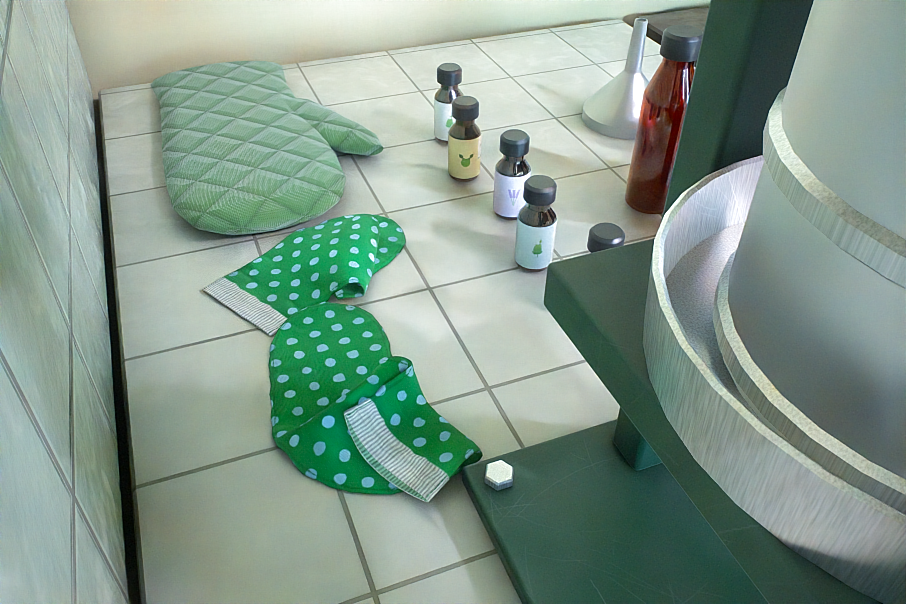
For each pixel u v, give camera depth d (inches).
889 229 6.09
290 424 16.47
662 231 9.12
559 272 10.36
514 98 29.45
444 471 15.23
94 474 13.17
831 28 6.41
